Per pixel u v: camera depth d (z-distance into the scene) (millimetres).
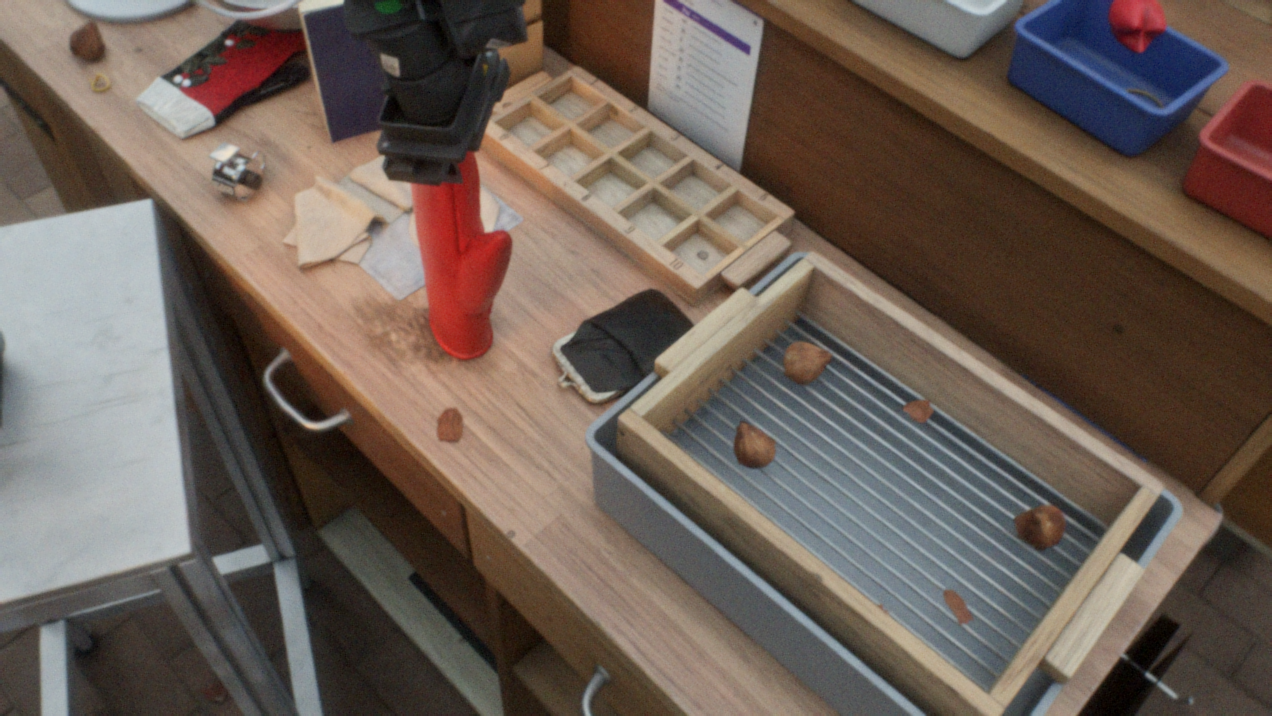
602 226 1188
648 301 1131
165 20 1398
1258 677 1884
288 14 1236
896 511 913
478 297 990
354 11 751
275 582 1892
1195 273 895
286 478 1691
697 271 1173
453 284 996
